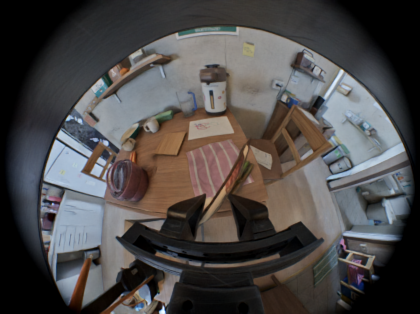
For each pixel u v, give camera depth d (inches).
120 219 28.47
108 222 25.42
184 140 16.44
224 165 12.72
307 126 10.96
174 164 13.73
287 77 13.23
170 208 2.46
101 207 28.59
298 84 13.89
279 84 15.22
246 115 28.67
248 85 18.36
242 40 7.37
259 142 28.51
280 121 23.72
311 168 34.04
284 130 19.88
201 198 4.15
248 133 37.51
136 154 16.47
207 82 11.43
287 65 10.01
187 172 12.74
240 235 2.59
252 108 25.83
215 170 12.45
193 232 2.83
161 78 14.05
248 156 13.12
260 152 25.69
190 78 16.01
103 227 22.17
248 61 11.96
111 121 18.15
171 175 12.70
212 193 10.72
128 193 8.02
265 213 2.06
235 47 9.12
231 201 4.32
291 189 31.40
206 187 11.24
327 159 30.09
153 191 11.39
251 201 3.01
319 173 30.51
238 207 3.14
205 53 10.56
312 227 16.72
